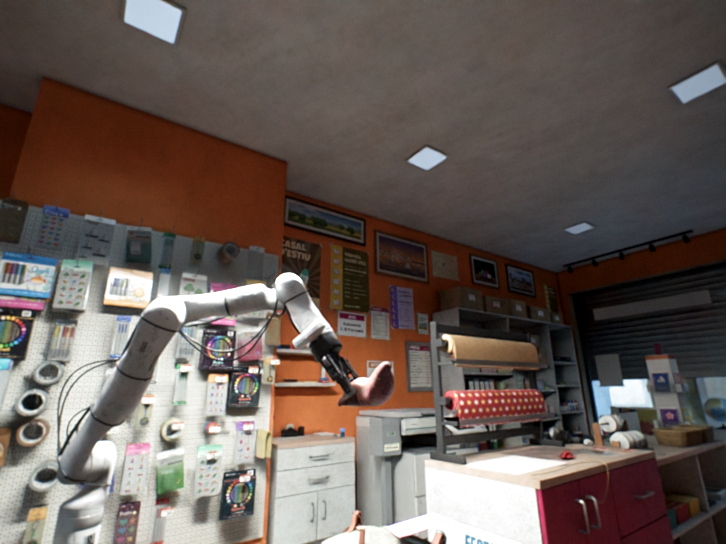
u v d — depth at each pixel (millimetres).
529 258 5163
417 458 2483
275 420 2794
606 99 2351
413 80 2182
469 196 3492
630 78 2195
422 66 2090
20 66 2045
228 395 2199
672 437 2321
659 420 3025
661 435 2369
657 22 1862
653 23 1867
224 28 1854
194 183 2461
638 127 2609
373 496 2743
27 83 2156
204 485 1915
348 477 2541
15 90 2204
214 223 2475
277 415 2811
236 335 2357
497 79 2186
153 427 1991
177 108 2363
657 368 3089
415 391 3634
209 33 1878
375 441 2524
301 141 2692
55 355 1765
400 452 2533
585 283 5432
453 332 1910
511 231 4277
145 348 916
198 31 1867
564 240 4561
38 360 1791
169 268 2139
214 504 2068
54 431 1764
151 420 1993
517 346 2093
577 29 1891
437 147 2784
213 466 1959
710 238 4374
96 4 1730
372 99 2318
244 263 2497
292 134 2618
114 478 1849
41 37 1883
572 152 2871
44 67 2054
